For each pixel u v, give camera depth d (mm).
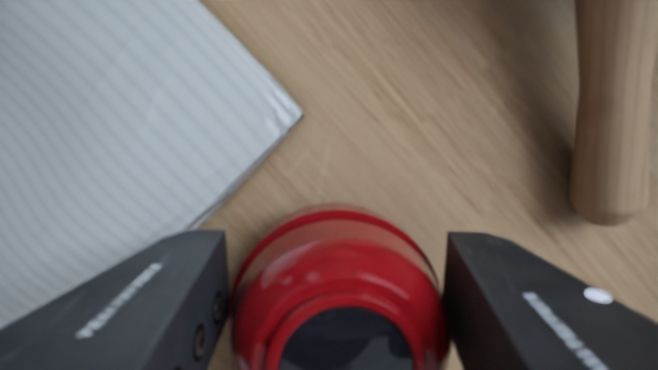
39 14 117
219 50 124
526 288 92
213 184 127
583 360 71
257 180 138
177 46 121
